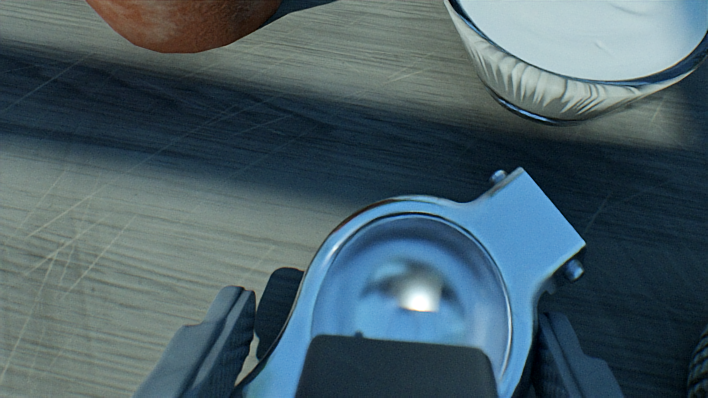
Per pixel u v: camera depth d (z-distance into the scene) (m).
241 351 0.178
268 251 0.228
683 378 0.204
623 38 0.222
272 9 0.299
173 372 0.145
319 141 0.258
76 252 0.227
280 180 0.247
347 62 0.286
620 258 0.229
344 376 0.093
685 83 0.282
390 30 0.299
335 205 0.240
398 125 0.264
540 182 0.248
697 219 0.239
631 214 0.240
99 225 0.233
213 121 0.264
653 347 0.209
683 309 0.218
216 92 0.273
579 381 0.153
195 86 0.275
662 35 0.223
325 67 0.284
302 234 0.233
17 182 0.244
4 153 0.252
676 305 0.218
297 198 0.242
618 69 0.214
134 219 0.235
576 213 0.240
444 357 0.100
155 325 0.211
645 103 0.274
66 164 0.249
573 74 0.212
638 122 0.267
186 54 0.287
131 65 0.282
